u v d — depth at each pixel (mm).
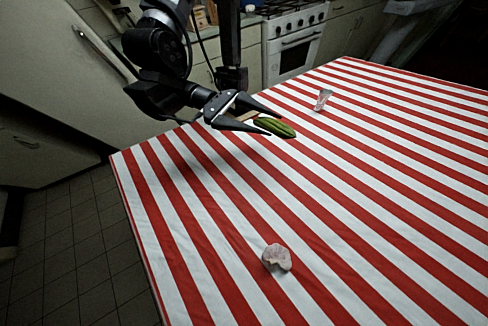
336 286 268
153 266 315
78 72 731
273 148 464
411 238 298
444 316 236
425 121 464
